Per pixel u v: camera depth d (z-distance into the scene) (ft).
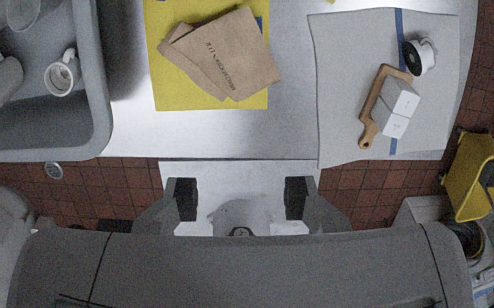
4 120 1.606
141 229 0.445
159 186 6.012
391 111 1.571
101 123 1.352
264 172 2.632
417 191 6.289
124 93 1.730
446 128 1.884
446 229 0.399
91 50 1.142
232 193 2.763
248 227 2.607
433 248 0.374
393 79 1.574
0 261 4.773
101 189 6.056
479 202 5.387
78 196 6.181
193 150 1.978
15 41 1.427
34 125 1.550
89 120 1.539
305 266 0.369
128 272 0.357
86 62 1.172
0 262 4.761
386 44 1.563
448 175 5.561
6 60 1.409
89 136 1.433
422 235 0.394
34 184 5.987
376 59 1.621
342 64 1.646
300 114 1.842
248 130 1.901
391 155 2.015
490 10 3.680
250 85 1.663
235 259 0.379
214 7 1.461
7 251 5.136
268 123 1.875
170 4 1.438
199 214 2.914
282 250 0.389
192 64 1.609
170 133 1.901
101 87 1.246
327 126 1.877
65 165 5.677
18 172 5.777
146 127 1.871
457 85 1.683
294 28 1.536
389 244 0.388
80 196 6.180
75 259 0.363
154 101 1.767
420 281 0.335
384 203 6.451
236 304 0.330
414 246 0.381
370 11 1.448
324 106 1.797
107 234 0.405
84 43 1.120
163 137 1.916
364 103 1.779
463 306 0.286
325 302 0.328
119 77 1.668
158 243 0.396
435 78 1.671
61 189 6.065
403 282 0.338
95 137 1.396
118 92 1.723
